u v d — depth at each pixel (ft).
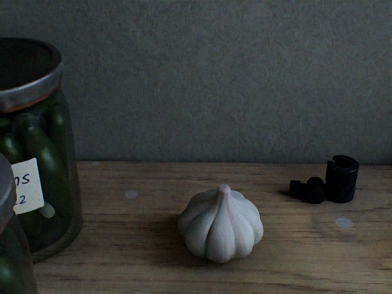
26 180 1.117
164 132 1.573
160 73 1.481
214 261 1.205
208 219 1.190
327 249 1.276
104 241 1.299
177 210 1.396
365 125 1.547
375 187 1.478
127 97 1.519
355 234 1.320
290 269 1.222
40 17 1.409
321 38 1.422
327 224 1.351
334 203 1.420
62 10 1.399
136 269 1.222
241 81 1.487
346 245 1.288
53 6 1.394
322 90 1.496
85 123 1.563
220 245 1.172
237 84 1.492
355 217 1.373
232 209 1.194
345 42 1.426
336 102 1.513
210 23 1.408
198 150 1.600
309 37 1.421
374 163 1.610
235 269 1.222
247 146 1.590
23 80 1.045
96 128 1.571
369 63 1.453
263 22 1.403
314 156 1.602
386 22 1.396
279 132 1.564
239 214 1.199
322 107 1.522
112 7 1.392
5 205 0.744
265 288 1.175
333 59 1.450
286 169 1.550
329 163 1.402
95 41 1.439
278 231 1.329
